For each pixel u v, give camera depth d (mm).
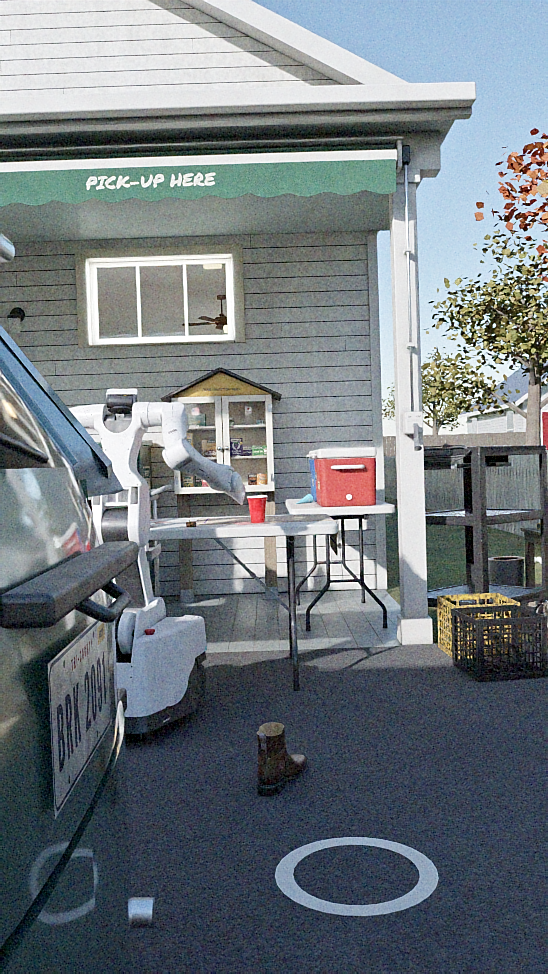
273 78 6440
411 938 1785
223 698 3674
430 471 15496
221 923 1870
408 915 1877
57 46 6423
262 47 6431
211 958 1736
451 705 3457
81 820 933
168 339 6590
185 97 4109
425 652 4410
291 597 3872
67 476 1173
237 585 6573
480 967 1673
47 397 1653
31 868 758
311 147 4426
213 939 1807
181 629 3350
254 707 3524
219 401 6095
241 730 3227
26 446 889
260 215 5975
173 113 4174
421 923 1842
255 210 5851
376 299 6484
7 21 6415
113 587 1006
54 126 4209
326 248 6487
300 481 6547
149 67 6432
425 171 4556
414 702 3518
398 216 4535
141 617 3203
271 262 6488
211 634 5057
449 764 2795
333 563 5962
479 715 3311
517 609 4115
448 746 2970
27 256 6478
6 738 714
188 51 6430
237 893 2000
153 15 6419
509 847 2186
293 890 2003
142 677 3091
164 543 6559
